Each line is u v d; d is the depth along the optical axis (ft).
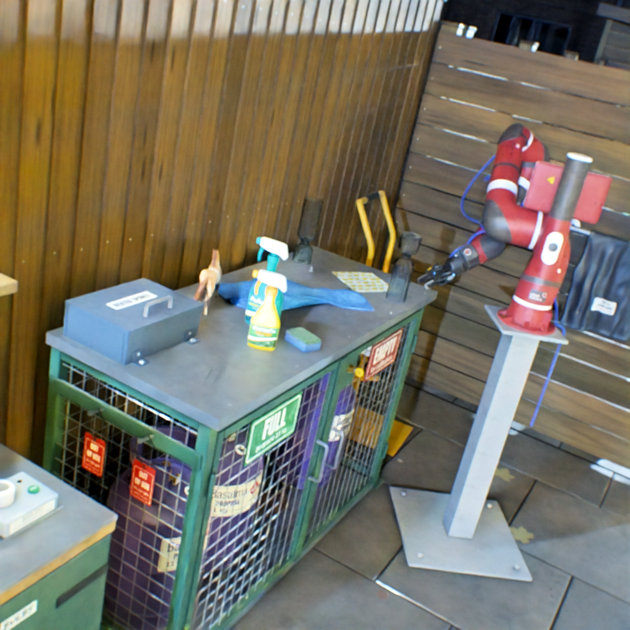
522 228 8.735
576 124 11.617
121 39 6.547
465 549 9.872
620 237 11.696
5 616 4.200
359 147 11.357
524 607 9.139
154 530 6.985
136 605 7.311
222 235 8.995
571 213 8.442
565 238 8.552
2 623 4.197
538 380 12.893
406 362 9.984
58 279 6.937
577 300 11.940
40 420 7.390
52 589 4.495
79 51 6.227
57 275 6.906
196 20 7.272
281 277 6.897
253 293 7.482
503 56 11.910
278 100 9.018
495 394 9.245
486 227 8.888
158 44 6.979
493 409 9.327
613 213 11.663
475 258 9.198
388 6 10.608
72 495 4.899
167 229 8.050
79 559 4.628
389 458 11.654
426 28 11.929
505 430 9.455
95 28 6.259
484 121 12.298
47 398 7.376
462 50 12.201
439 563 9.510
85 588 4.802
